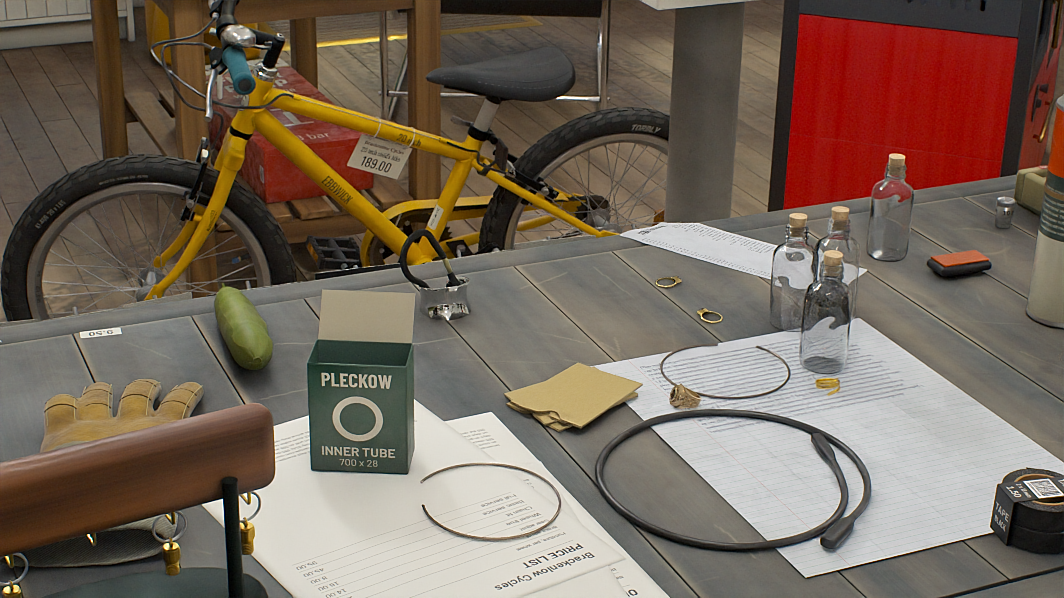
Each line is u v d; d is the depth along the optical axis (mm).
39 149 4514
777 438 1354
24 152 4491
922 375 1458
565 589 1160
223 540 1208
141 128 4679
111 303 3663
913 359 1485
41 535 1033
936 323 1555
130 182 3031
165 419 1312
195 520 1230
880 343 1512
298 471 1294
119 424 1302
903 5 3673
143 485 1057
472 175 4403
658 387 1428
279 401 1396
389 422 1273
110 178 2985
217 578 1140
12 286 3054
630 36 5589
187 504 1079
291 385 1421
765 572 1185
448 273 1563
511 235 3347
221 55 2788
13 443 1325
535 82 3120
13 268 3038
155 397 1357
